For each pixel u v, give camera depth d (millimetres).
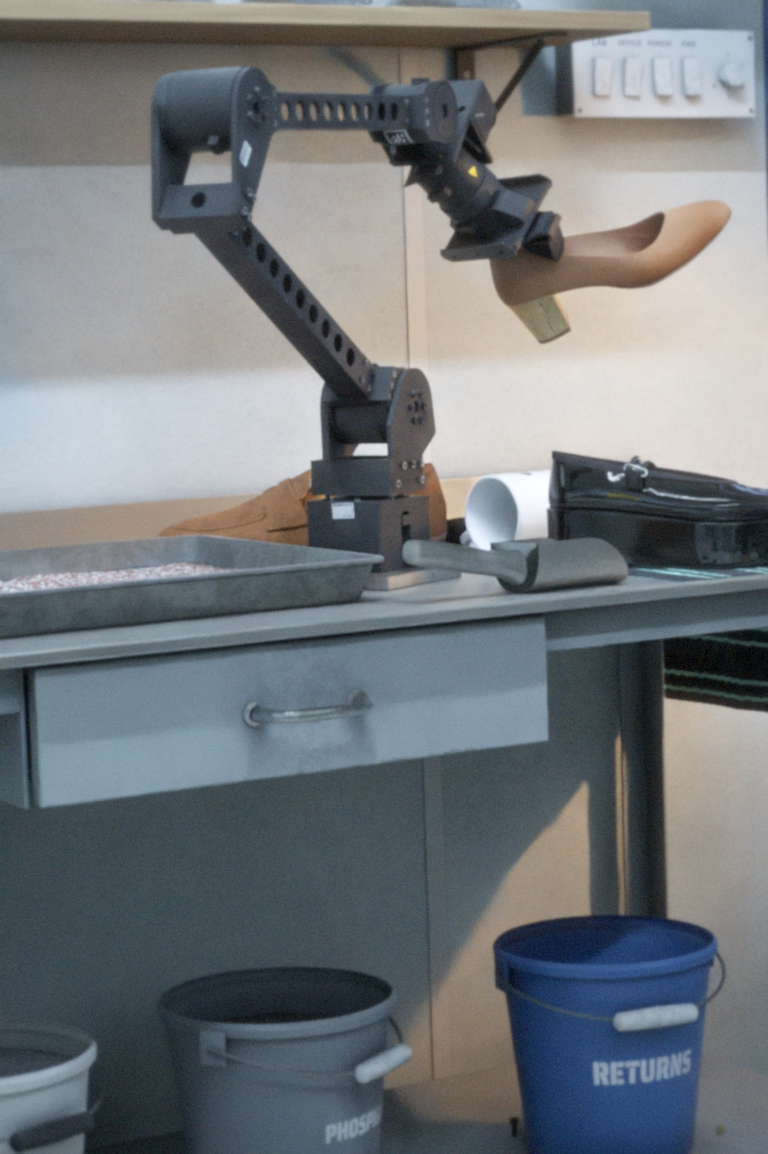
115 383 3010
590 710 3355
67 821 3019
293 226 3105
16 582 2654
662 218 2926
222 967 3128
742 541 2687
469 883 3286
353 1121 2699
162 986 3091
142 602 2410
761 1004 3520
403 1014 3253
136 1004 3077
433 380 3211
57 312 2970
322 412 2690
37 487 2973
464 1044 3299
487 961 3306
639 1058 2855
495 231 2848
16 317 2947
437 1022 3275
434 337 3207
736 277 3417
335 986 2849
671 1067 2873
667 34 3283
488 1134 3021
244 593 2462
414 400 2683
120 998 3066
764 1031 3525
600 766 3368
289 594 2487
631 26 3042
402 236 3176
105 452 3010
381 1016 2702
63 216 2965
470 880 3286
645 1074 2860
